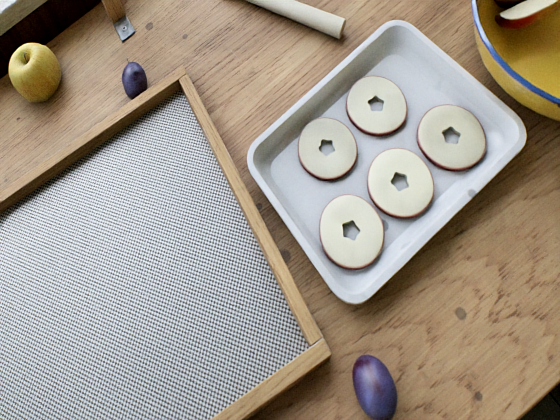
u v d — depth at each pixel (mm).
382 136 500
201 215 515
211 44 621
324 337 436
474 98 478
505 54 501
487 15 507
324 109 531
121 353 475
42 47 630
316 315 446
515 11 481
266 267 472
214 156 542
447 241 442
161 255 508
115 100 625
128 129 592
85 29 699
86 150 588
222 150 522
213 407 431
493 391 385
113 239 532
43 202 580
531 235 425
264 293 462
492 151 461
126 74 597
